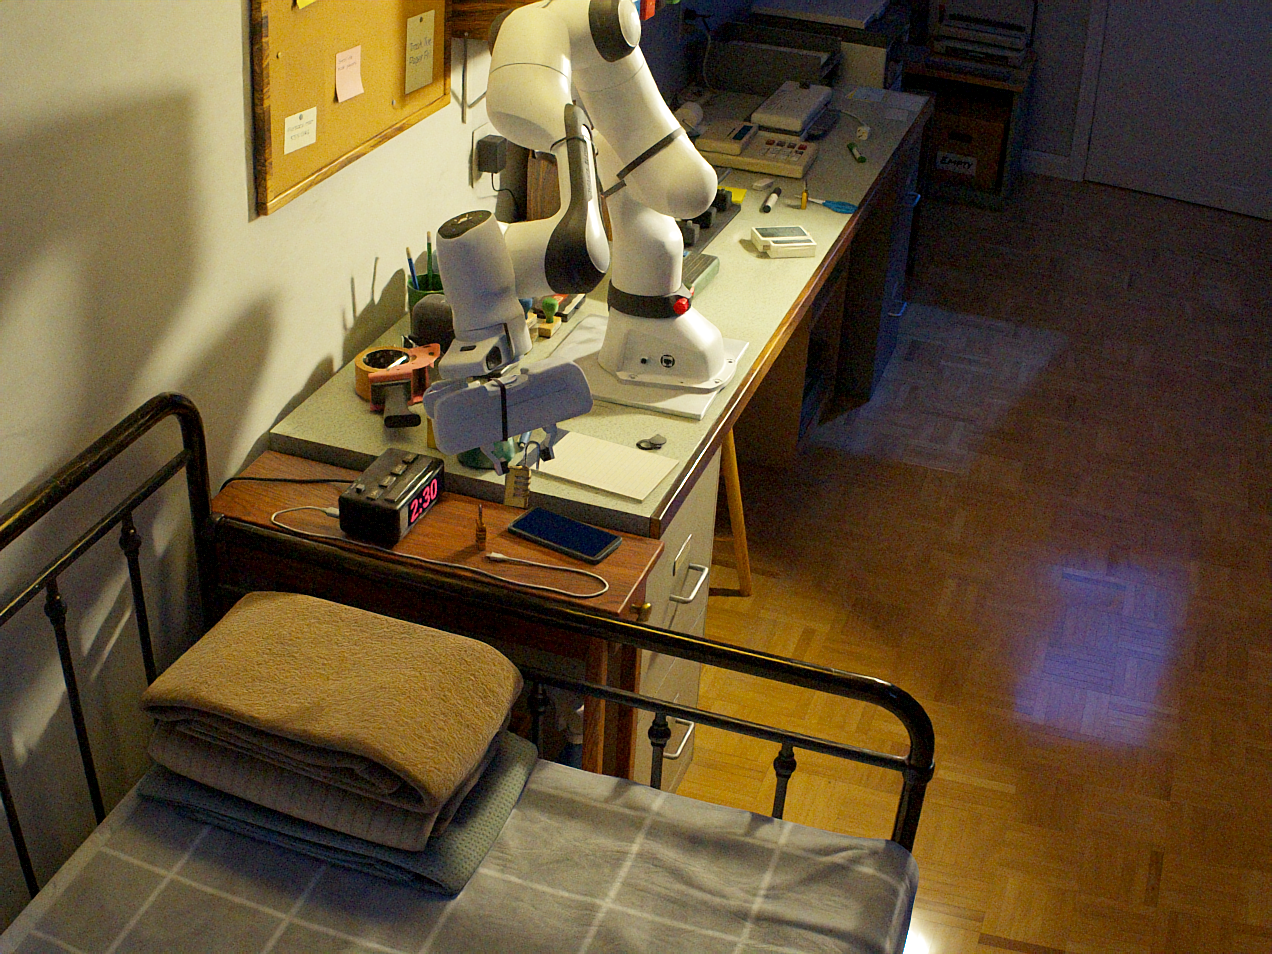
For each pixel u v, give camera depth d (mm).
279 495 2200
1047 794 2808
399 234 2638
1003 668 3150
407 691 1821
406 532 2113
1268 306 4956
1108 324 4714
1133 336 4647
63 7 1632
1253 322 4823
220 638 1923
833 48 4107
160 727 1873
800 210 3246
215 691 1815
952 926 2507
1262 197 5694
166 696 1821
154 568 2107
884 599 3353
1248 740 2951
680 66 3987
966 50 5509
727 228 3130
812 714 2999
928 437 4003
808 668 1880
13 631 1807
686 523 2410
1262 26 5377
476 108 2824
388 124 2472
